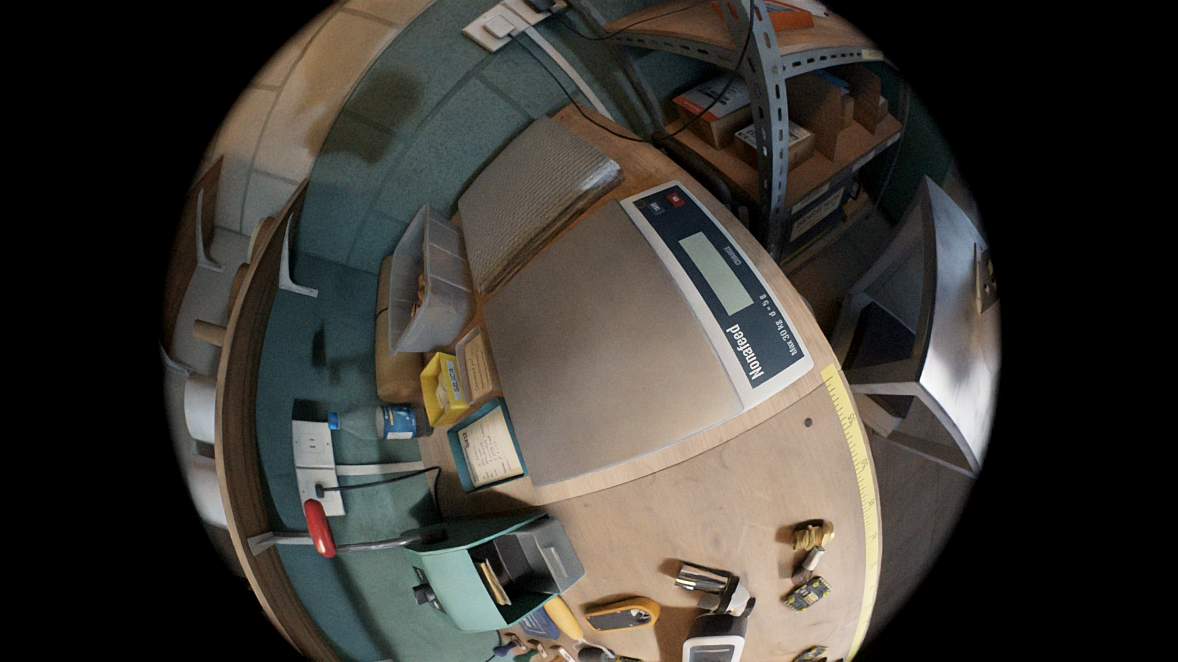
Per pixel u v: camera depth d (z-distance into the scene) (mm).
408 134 349
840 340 554
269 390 244
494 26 180
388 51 154
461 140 424
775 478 167
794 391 174
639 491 234
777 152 229
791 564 127
